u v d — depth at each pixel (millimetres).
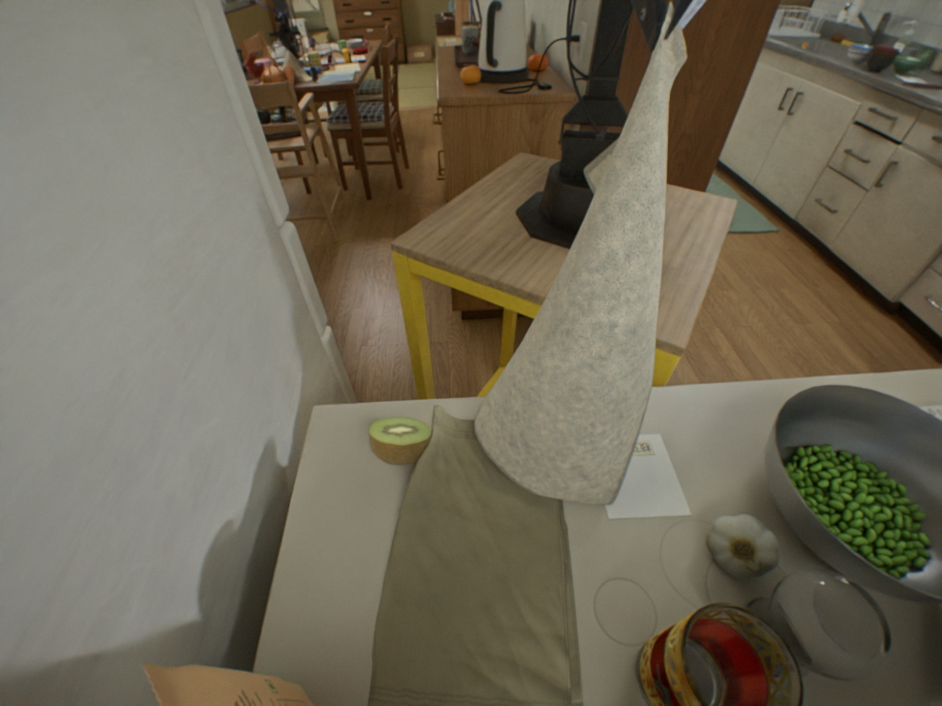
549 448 310
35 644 170
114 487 226
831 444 365
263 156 447
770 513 344
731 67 1090
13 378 172
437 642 284
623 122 569
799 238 2241
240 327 381
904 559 290
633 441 314
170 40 286
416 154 3215
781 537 329
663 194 194
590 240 215
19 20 172
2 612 158
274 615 301
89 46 214
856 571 259
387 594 306
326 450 401
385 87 2309
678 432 404
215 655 305
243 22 4623
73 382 204
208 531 312
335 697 266
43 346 188
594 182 263
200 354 317
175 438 282
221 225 355
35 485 179
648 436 400
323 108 4148
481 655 278
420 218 2477
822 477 343
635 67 1086
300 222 2493
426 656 279
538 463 326
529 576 313
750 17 1001
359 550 334
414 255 647
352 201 2668
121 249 240
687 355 1637
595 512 351
